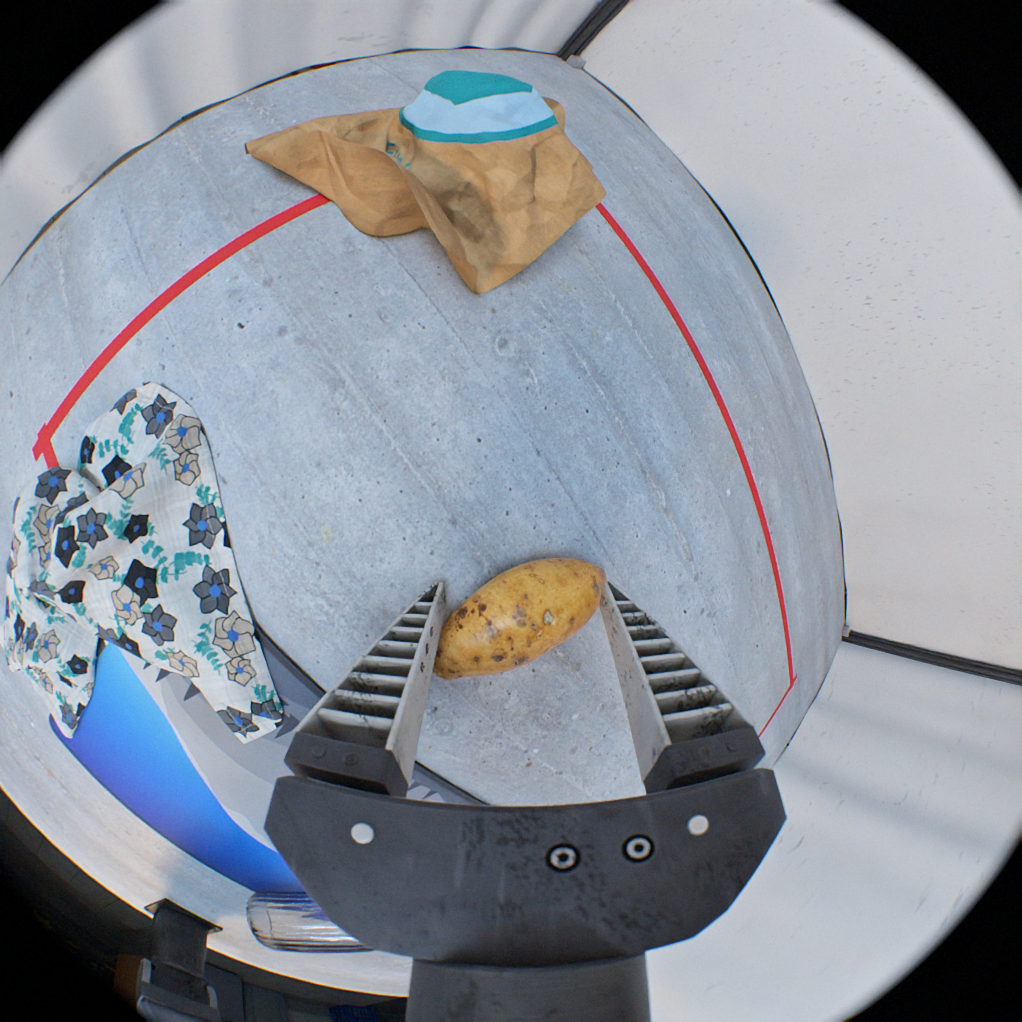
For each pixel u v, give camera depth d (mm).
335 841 58
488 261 188
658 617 270
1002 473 122
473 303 199
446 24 114
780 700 410
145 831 112
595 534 240
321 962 161
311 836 58
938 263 99
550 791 246
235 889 140
